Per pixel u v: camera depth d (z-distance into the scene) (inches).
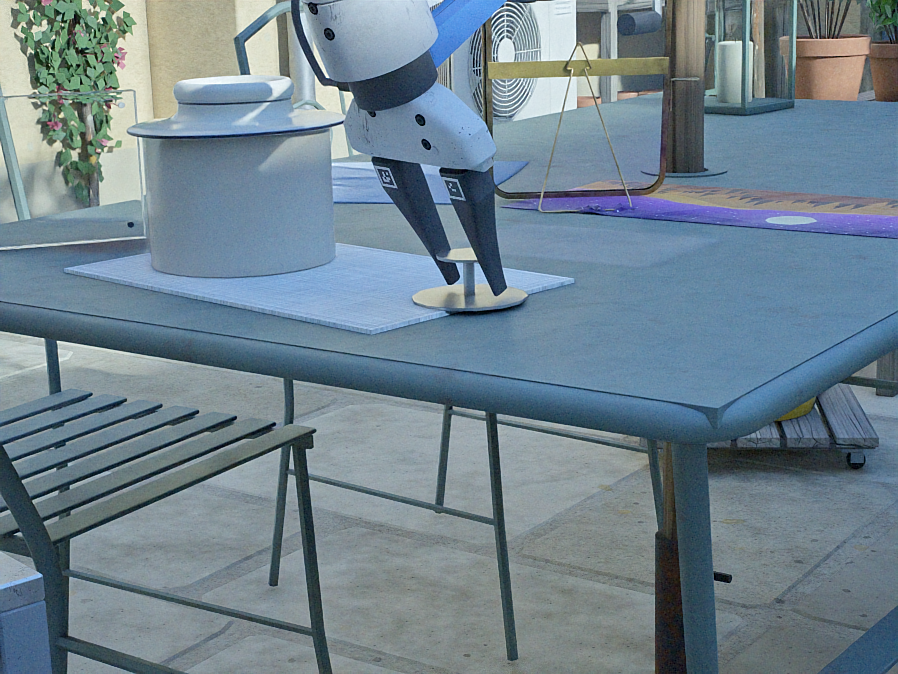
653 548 105.57
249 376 152.41
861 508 111.85
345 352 38.59
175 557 106.51
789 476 118.99
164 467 67.49
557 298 43.82
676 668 71.58
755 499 114.29
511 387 35.62
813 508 112.13
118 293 46.18
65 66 194.28
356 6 37.89
